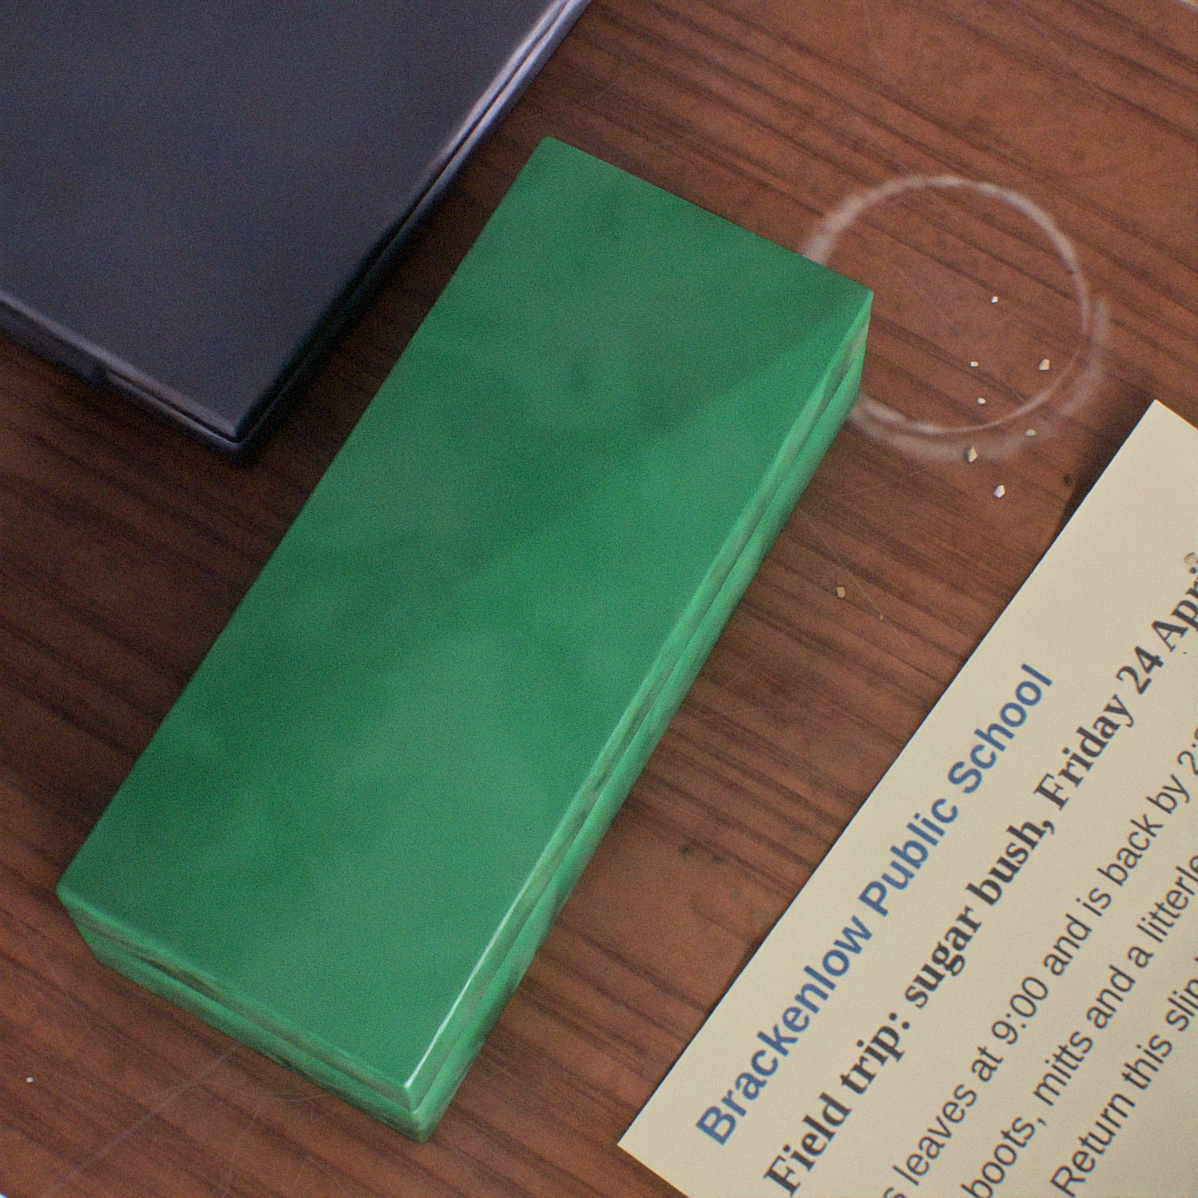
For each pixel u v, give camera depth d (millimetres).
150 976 621
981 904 643
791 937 641
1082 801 653
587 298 646
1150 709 661
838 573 676
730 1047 632
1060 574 674
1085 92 726
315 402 695
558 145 662
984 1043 631
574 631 615
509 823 598
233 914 592
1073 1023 633
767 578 675
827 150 720
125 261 686
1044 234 710
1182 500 680
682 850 650
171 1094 630
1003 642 668
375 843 597
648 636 614
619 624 615
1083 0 736
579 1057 632
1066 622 669
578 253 651
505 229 653
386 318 704
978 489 684
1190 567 674
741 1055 631
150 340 677
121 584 677
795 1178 620
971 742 658
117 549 681
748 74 729
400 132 698
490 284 648
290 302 681
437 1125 626
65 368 683
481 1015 614
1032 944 640
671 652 621
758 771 657
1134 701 662
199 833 598
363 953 588
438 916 591
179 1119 628
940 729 660
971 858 648
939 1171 621
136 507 685
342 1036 581
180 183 694
